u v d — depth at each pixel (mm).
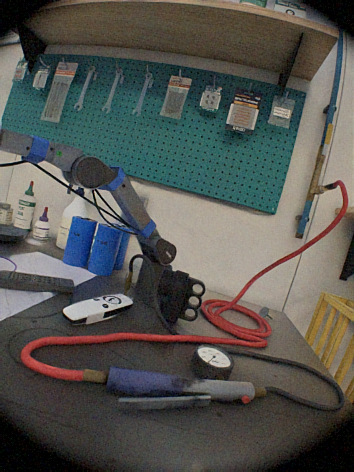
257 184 753
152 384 265
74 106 798
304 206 717
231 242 792
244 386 299
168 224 825
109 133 828
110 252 647
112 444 194
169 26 663
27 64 844
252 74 760
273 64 710
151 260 596
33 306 393
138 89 805
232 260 794
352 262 705
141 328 435
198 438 227
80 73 840
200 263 812
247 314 650
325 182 736
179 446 211
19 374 241
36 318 362
